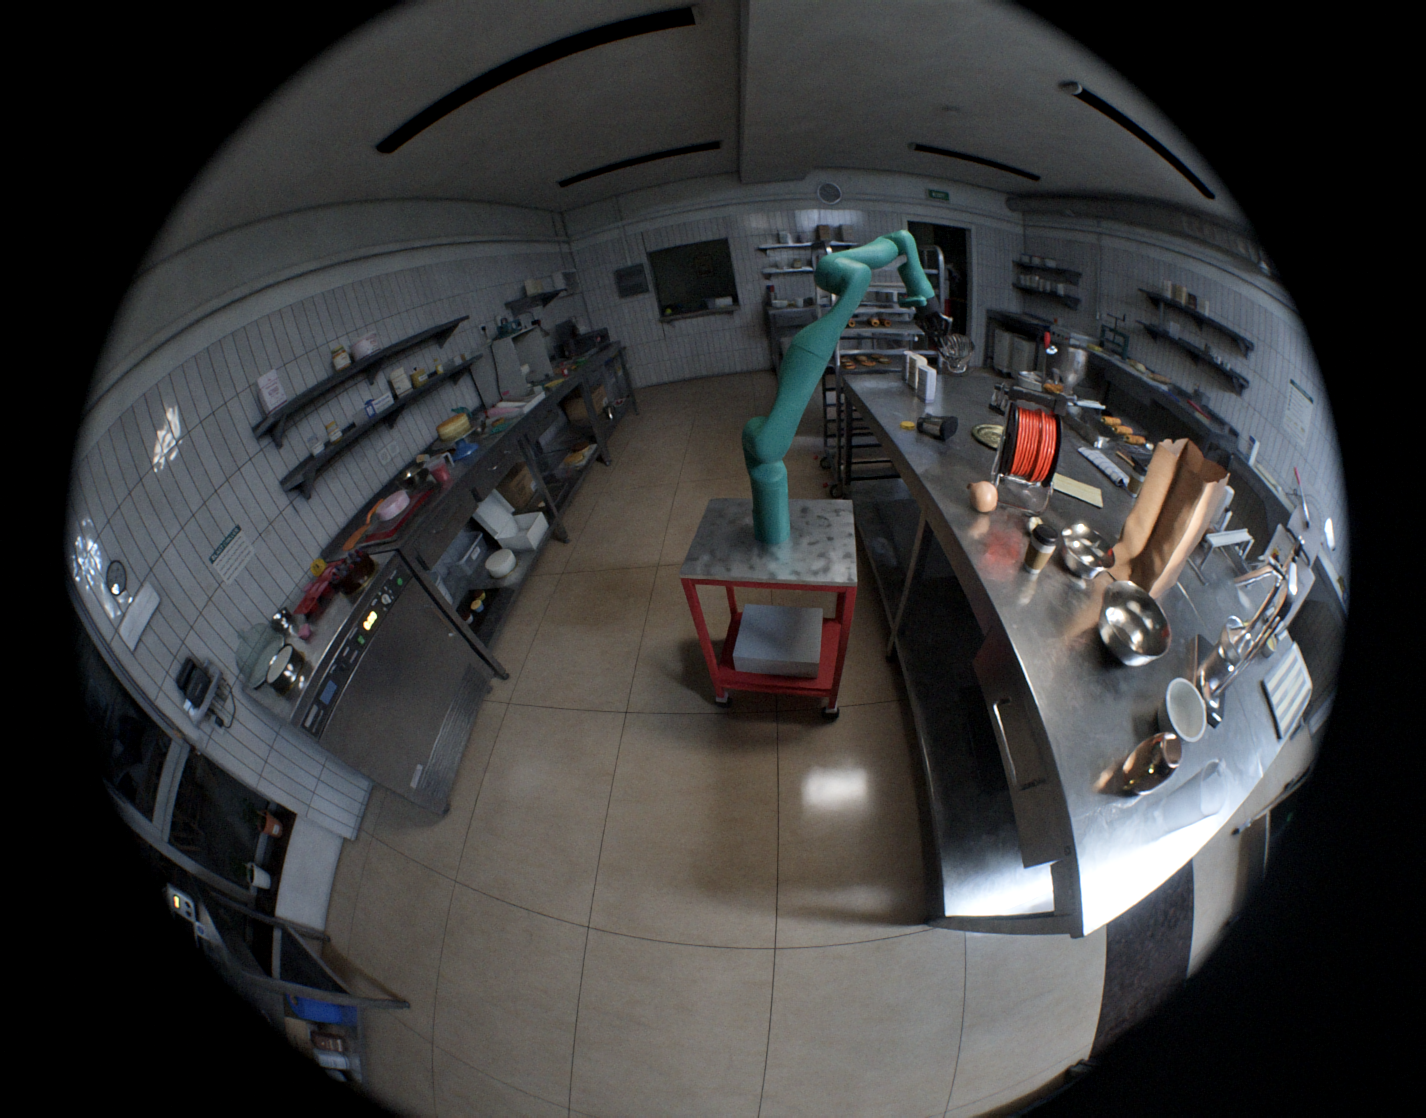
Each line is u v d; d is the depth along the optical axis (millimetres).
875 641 1606
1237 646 223
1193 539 390
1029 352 3216
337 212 843
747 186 3177
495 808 1261
